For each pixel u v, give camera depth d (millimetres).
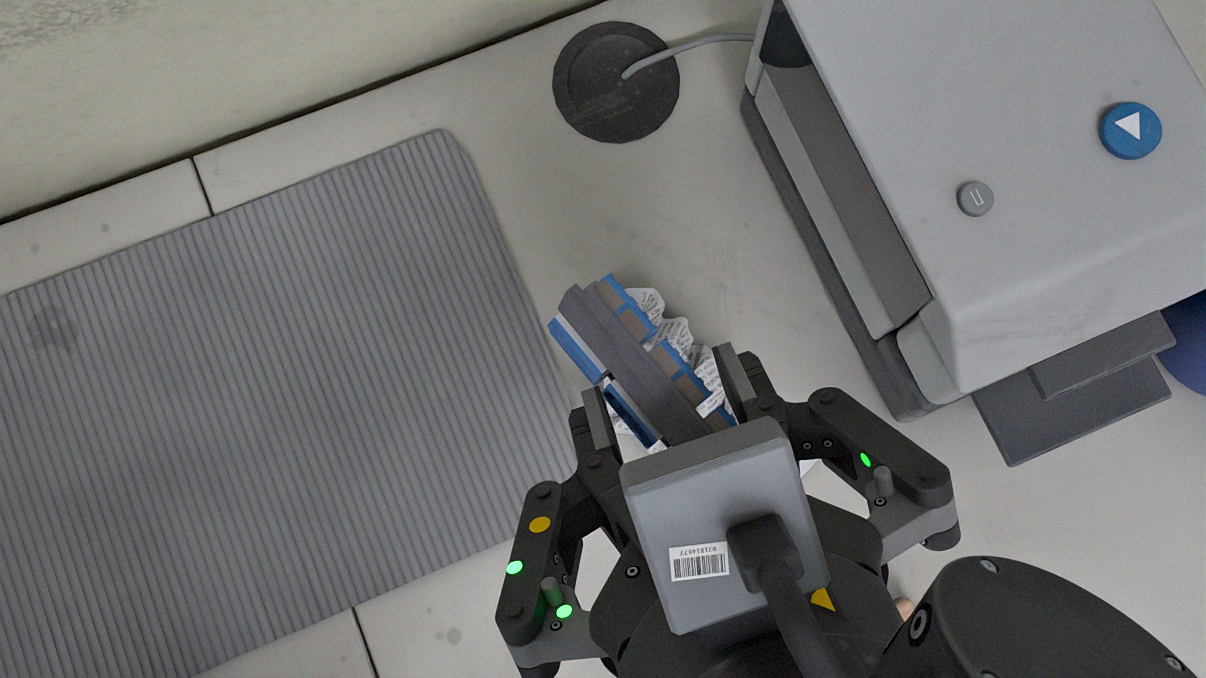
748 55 645
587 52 645
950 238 470
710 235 626
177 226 628
